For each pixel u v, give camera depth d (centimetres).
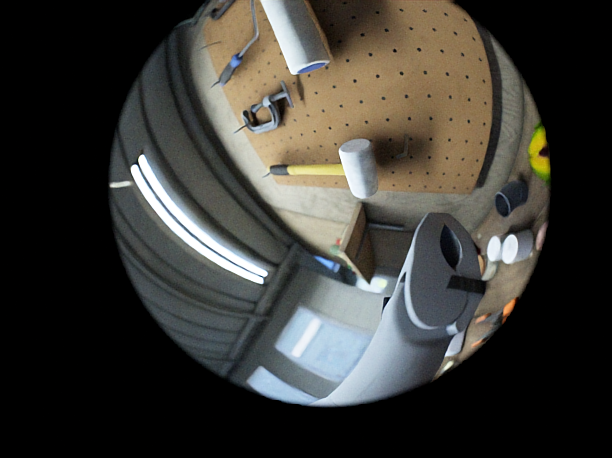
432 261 6.3
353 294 112.7
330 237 78.3
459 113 11.7
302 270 153.5
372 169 20.8
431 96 12.8
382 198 36.5
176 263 37.2
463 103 10.1
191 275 45.9
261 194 77.2
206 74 23.8
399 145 21.4
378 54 11.8
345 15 7.7
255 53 15.8
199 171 64.6
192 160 58.6
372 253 67.6
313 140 28.9
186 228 39.3
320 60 11.5
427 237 8.4
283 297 126.6
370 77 15.2
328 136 26.6
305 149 31.9
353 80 16.6
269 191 67.4
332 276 258.5
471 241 5.7
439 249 6.8
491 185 15.3
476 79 5.7
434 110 14.0
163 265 24.9
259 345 62.2
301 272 151.5
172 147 41.8
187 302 30.0
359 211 38.7
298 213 71.5
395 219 40.7
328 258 138.7
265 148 38.2
